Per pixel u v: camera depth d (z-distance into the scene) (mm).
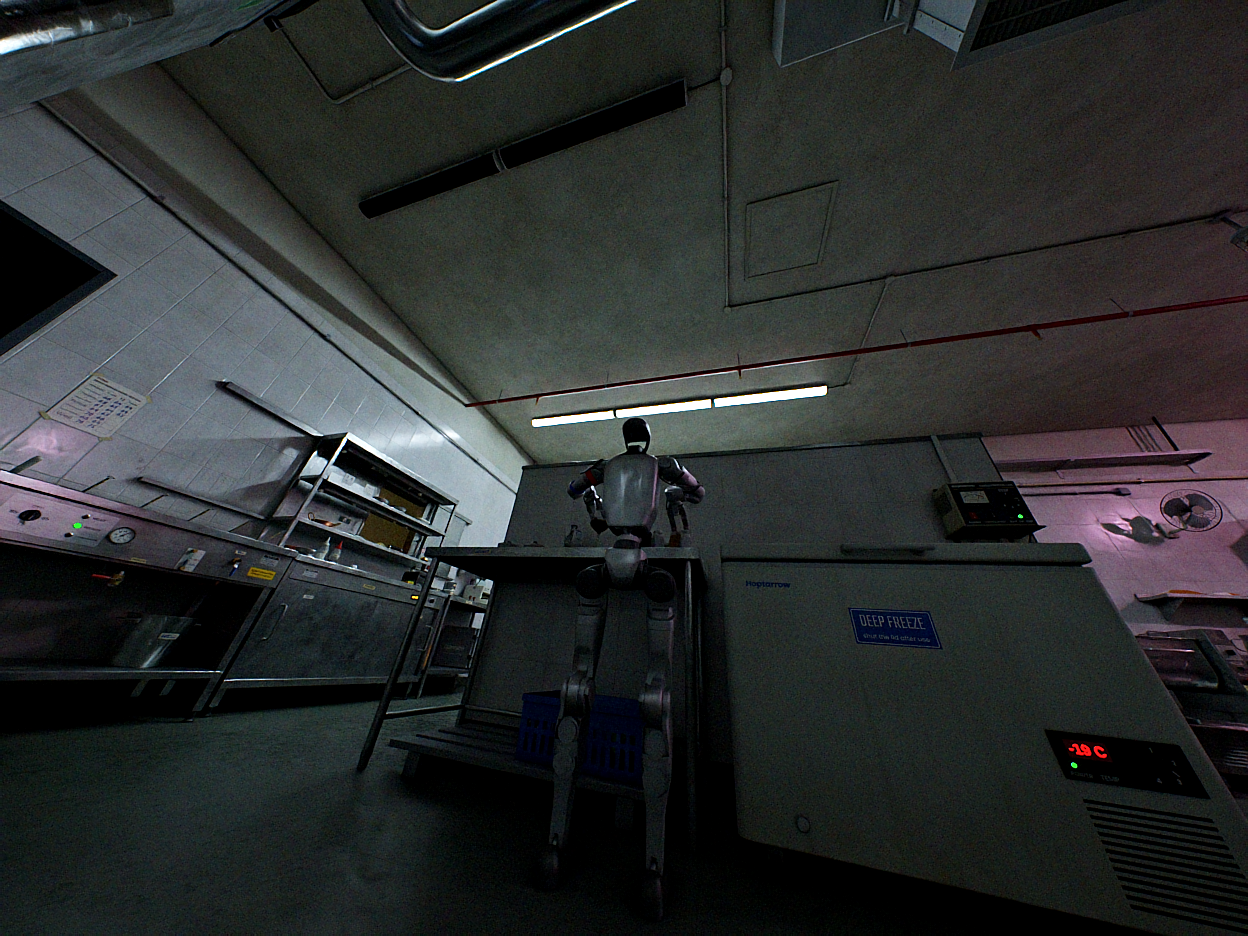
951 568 1032
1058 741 804
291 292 2728
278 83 2160
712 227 2654
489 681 1898
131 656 1613
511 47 222
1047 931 762
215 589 2211
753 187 2413
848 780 868
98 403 1836
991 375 3647
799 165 2288
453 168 2415
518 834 945
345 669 2401
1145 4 1016
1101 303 2899
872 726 906
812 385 3992
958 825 785
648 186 2461
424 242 2945
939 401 4038
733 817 1193
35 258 2561
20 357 1639
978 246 2610
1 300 2951
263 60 2078
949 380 3754
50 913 563
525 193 2564
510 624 2032
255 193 2549
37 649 1630
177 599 2056
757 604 1126
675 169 2363
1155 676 818
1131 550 3554
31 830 762
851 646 1003
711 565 1889
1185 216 2346
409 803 1061
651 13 1804
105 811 861
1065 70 1849
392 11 214
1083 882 704
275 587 2001
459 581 4237
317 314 2899
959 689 897
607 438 5322
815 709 954
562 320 3512
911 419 4350
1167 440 3951
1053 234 2501
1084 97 1926
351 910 630
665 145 2258
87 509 1425
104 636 1807
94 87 1894
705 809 1238
